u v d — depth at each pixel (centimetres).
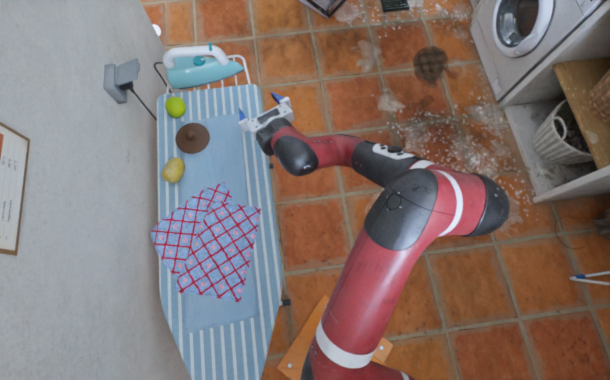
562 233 196.4
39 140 68.2
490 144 213.6
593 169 204.5
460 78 228.8
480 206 49.6
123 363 88.7
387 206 47.9
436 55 234.3
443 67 231.2
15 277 57.9
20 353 56.9
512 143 214.0
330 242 193.5
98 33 98.8
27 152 63.3
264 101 221.9
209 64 118.9
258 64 231.0
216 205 106.6
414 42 237.7
